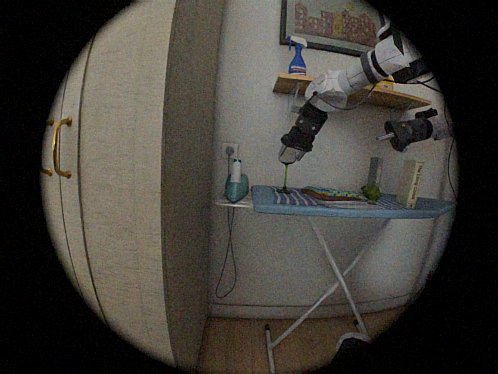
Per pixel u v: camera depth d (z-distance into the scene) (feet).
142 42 1.156
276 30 2.909
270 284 3.435
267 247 3.343
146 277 1.328
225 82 2.998
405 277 3.523
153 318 1.376
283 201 1.956
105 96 1.192
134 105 1.207
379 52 1.072
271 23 2.893
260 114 3.070
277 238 3.327
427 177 3.266
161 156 1.230
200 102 2.101
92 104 1.195
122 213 1.292
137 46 1.158
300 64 2.602
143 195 1.254
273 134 3.112
